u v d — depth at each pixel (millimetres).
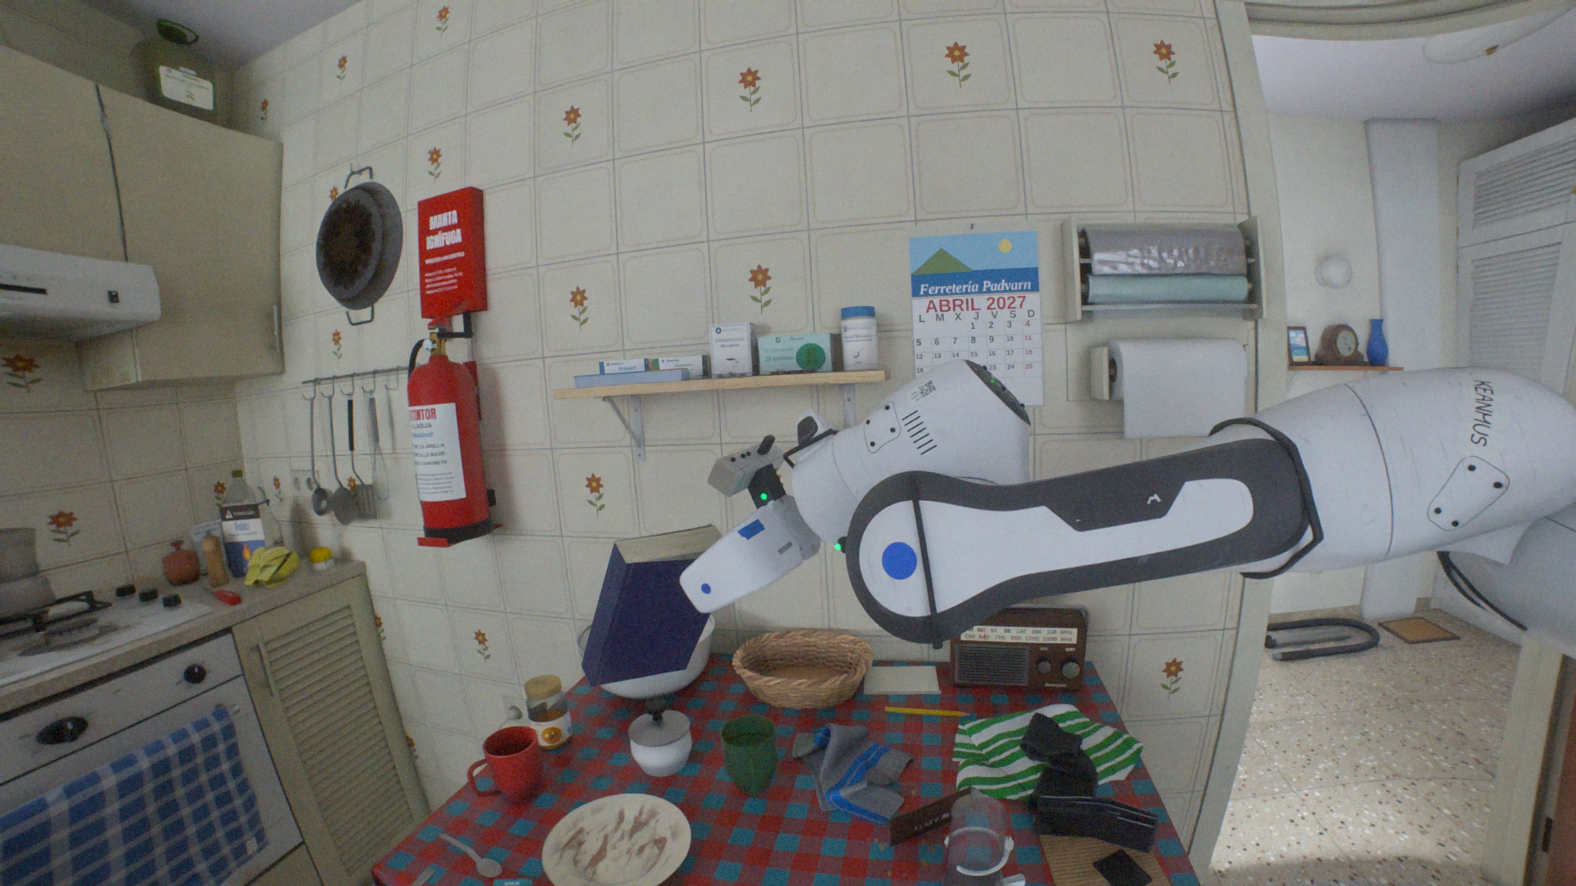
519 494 1257
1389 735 1457
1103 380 907
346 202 1214
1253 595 958
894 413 415
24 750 688
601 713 968
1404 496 224
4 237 800
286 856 1024
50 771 707
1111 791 684
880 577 313
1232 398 836
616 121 1097
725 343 1055
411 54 1178
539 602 1287
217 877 838
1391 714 1552
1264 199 863
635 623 531
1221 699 1005
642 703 1002
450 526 1121
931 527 304
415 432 1097
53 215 845
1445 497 213
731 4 1018
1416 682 1683
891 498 324
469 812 694
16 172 813
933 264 1013
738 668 992
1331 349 2096
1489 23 794
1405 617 2168
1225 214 895
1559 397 198
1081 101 921
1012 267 986
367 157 1239
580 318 1169
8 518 944
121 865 732
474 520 1155
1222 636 991
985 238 989
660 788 770
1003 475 392
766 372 1027
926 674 1045
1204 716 1016
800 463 473
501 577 1301
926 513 308
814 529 449
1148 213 926
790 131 1033
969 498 305
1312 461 245
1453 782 1229
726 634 1197
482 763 701
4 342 944
